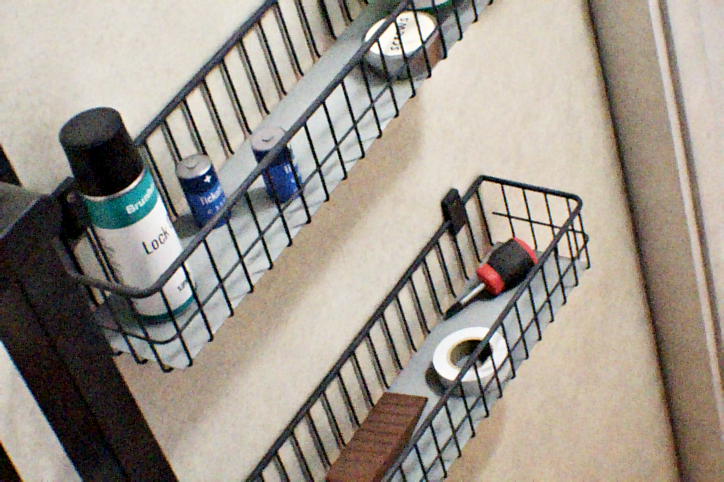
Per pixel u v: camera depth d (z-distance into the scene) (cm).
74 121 108.6
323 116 128.0
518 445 175.5
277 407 139.4
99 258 118.6
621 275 187.2
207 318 115.0
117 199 108.9
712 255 187.3
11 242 60.1
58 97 112.1
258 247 119.0
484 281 155.8
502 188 157.3
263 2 127.5
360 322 146.9
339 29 135.9
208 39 123.3
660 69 169.9
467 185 156.7
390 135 144.8
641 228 187.3
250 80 128.1
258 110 129.7
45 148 112.1
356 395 148.7
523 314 154.2
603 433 191.9
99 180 108.0
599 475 193.4
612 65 173.1
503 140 160.4
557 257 150.2
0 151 66.0
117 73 116.3
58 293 69.8
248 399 136.0
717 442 205.8
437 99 149.7
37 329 69.8
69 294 70.3
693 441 208.2
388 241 147.9
